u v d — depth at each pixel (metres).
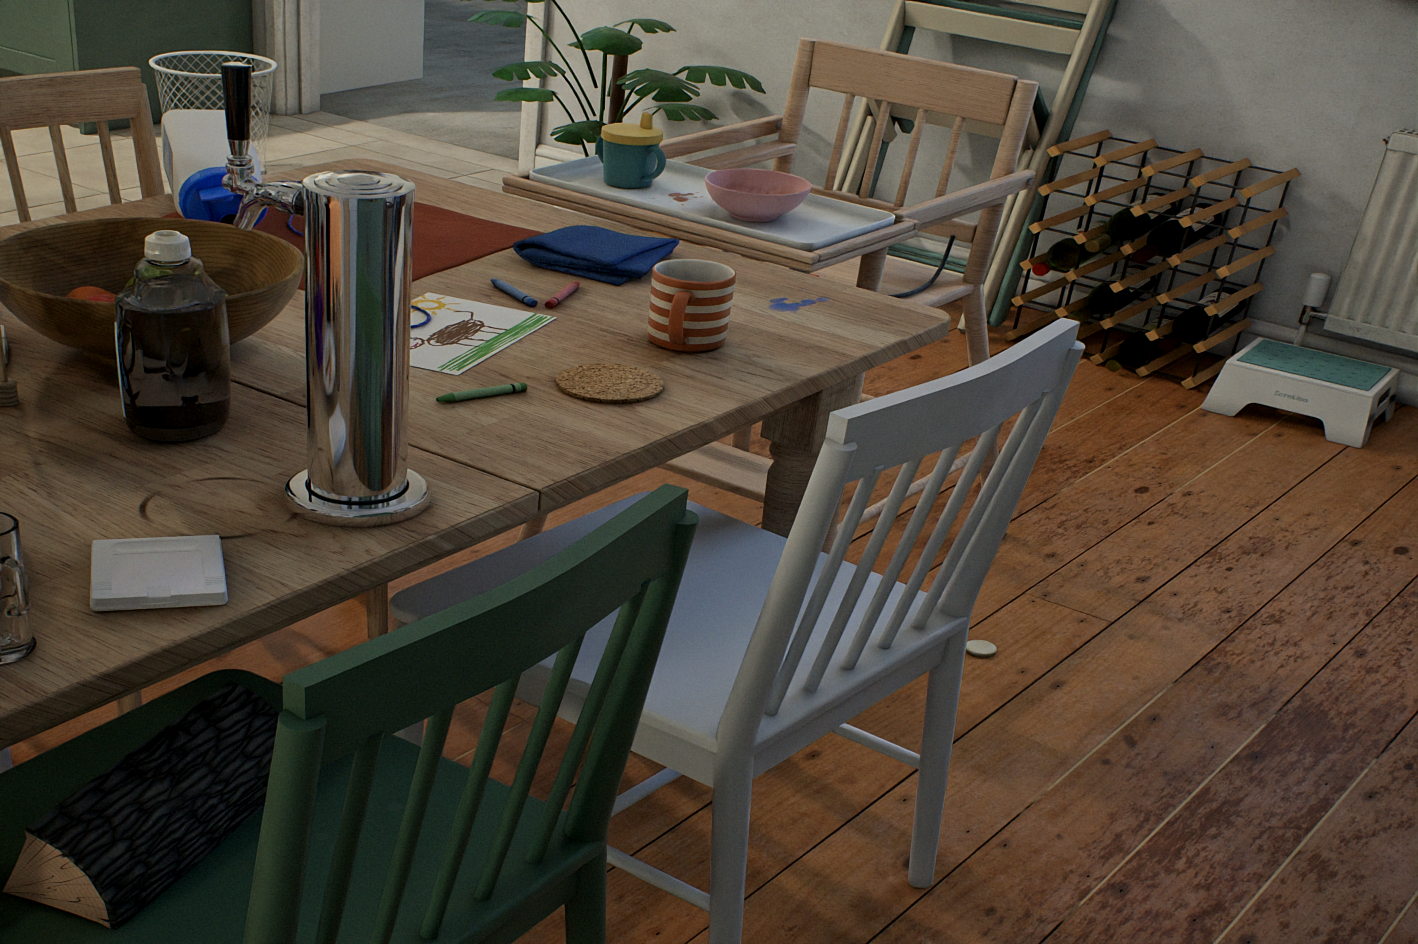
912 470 1.558
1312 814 2.325
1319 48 3.538
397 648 1.054
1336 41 3.515
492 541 2.859
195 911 1.384
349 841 1.139
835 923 2.050
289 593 1.330
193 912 1.383
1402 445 3.530
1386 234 3.527
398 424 1.422
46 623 1.265
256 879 1.101
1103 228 3.769
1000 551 2.963
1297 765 2.431
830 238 2.205
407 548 1.414
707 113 4.336
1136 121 3.813
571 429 1.650
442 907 1.351
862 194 2.728
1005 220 3.823
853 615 1.899
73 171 4.569
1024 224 3.885
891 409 1.467
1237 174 3.684
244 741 1.497
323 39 5.437
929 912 2.081
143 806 1.393
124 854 1.360
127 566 1.322
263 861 1.086
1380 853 2.257
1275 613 2.833
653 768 2.308
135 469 1.504
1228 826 2.286
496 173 4.851
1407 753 2.480
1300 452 3.457
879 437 1.476
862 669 1.797
